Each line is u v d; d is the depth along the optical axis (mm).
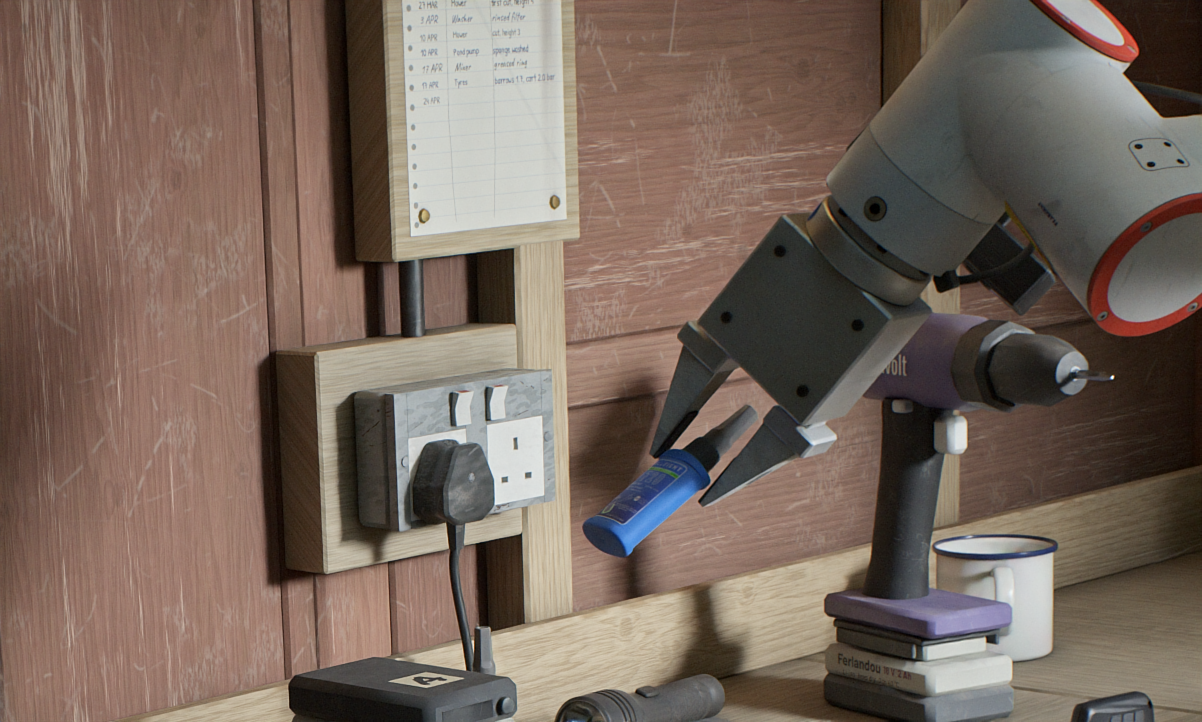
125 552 1876
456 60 1953
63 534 1842
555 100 2019
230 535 1933
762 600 2206
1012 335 1914
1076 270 1394
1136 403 2602
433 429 1926
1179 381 2642
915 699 2000
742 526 2270
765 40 2218
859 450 2354
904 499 2015
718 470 2244
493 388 1947
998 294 1571
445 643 2006
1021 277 1564
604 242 2130
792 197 2261
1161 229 1370
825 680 2081
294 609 1975
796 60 2244
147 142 1848
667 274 2178
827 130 2278
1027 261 1564
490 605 2091
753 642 2205
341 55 1945
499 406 1958
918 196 1480
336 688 1688
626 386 2164
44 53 1788
